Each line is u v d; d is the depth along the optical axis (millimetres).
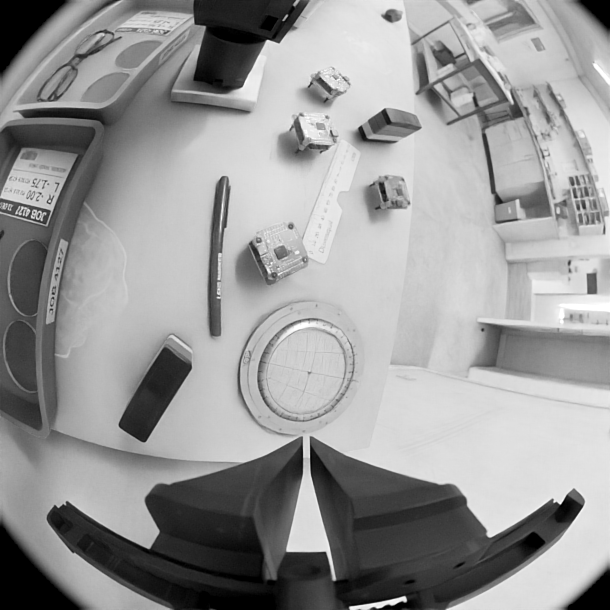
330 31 248
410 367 1584
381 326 291
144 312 163
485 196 2527
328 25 245
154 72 133
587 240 1732
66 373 119
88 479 112
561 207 1869
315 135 205
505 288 2839
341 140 256
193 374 184
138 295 160
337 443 262
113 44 87
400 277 308
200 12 63
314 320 237
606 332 1166
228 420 199
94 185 130
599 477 131
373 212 283
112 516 91
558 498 146
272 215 219
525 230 2349
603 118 990
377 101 294
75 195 104
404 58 350
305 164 235
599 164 1367
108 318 146
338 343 254
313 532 166
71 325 125
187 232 180
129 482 147
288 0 65
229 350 201
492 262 2541
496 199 2781
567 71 1141
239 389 205
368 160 280
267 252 184
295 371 229
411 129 261
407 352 1660
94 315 138
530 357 2308
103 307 143
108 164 134
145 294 163
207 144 182
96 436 129
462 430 494
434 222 1832
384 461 339
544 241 2333
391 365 1546
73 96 85
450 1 1205
